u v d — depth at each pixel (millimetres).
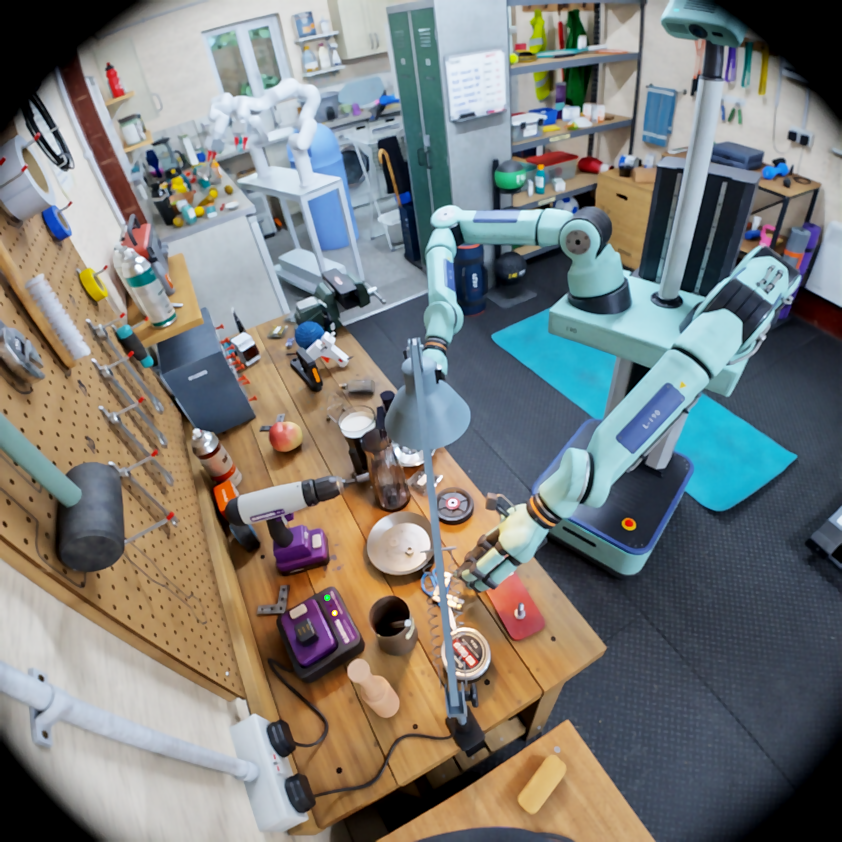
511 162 2584
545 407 2444
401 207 3549
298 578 929
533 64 2528
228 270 2834
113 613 419
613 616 1649
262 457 1200
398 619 843
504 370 2700
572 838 612
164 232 2594
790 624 1512
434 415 644
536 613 812
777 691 1369
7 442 320
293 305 3580
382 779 665
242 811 497
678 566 1742
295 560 911
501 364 2743
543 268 3490
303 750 705
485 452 2279
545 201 3203
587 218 1099
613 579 1747
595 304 1197
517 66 2515
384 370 2848
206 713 556
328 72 4424
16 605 320
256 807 524
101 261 1076
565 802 648
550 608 823
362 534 1000
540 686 734
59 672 332
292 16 3876
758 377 2398
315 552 919
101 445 576
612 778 1293
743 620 1557
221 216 2616
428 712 727
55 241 700
